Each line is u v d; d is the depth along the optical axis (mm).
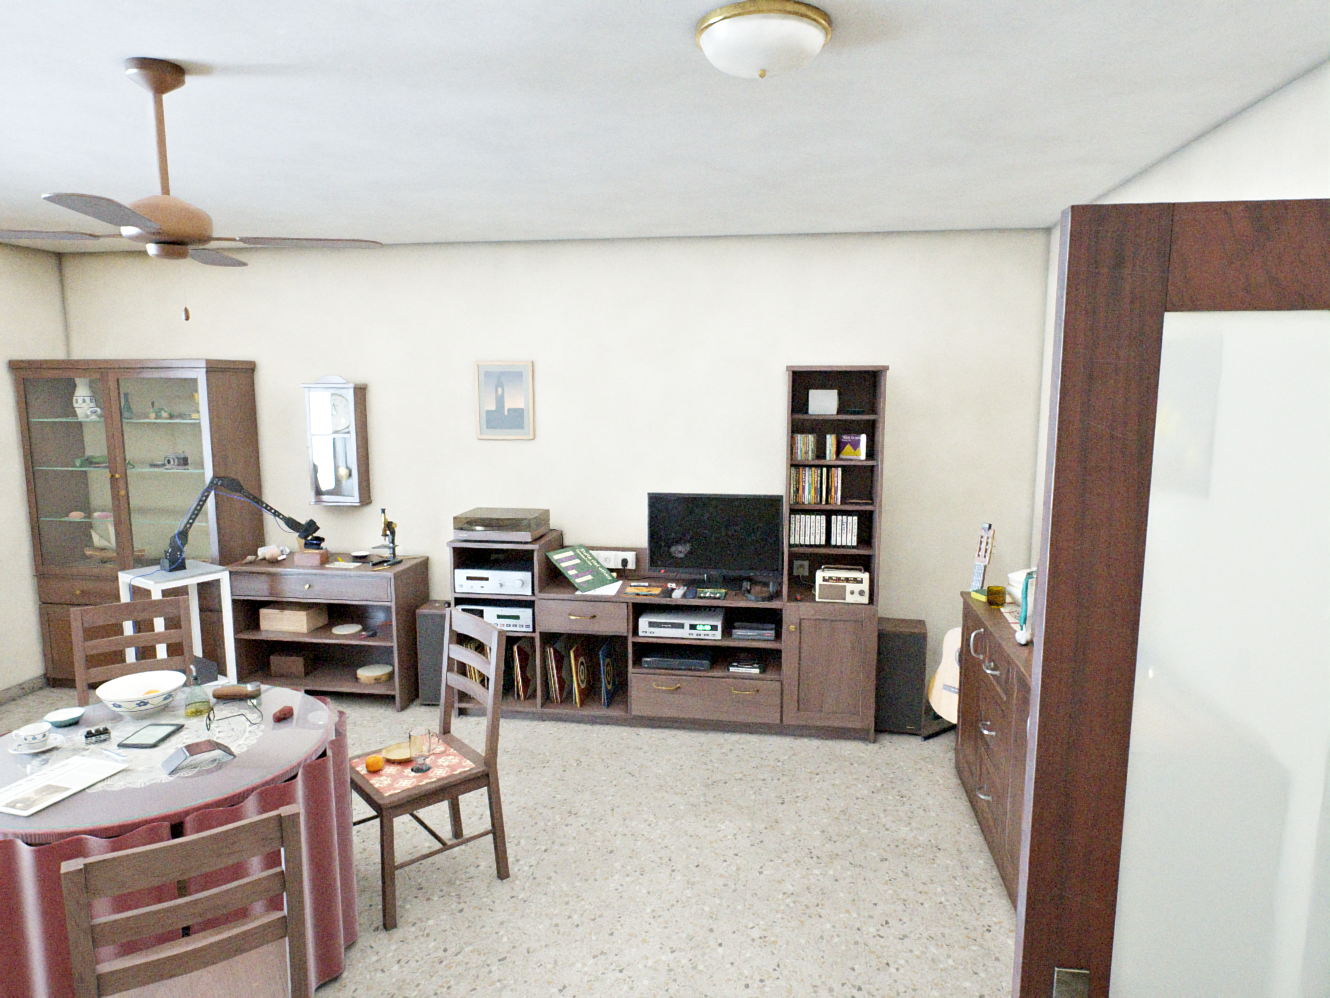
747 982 2578
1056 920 1075
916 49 1973
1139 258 955
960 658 3946
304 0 1720
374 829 3458
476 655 3134
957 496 4506
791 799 3711
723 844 3350
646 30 1869
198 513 4466
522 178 3235
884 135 2665
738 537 4528
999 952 2714
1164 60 2036
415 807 2854
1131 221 951
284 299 4922
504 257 4694
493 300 4737
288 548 5138
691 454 4689
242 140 2722
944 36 1899
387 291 4822
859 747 4240
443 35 1896
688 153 2879
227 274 4954
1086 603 1016
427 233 4438
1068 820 1055
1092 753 1039
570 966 2649
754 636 4350
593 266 4628
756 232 4403
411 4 1739
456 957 2689
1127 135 2657
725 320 4561
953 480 4498
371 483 4998
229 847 1668
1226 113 2436
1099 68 2090
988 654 3426
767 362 4558
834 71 2115
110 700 2626
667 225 4208
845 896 3011
